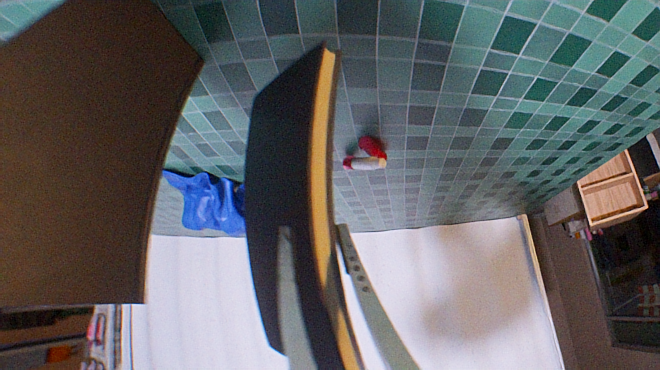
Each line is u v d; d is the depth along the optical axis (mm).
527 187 665
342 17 138
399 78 217
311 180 99
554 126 390
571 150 499
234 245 456
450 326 727
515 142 409
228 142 179
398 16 158
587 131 434
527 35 212
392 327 85
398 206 562
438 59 211
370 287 95
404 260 751
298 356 51
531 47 228
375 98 230
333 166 320
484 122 332
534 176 594
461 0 163
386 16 154
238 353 314
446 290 770
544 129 391
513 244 974
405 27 169
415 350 644
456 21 179
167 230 247
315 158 107
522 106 319
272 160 107
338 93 204
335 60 123
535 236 5072
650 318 2978
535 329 856
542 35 216
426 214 683
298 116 105
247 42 107
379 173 384
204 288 326
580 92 318
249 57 119
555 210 3779
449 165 427
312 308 89
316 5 119
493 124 342
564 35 221
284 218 99
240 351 322
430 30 180
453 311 748
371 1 137
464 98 275
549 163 537
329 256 104
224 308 350
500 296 848
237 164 219
